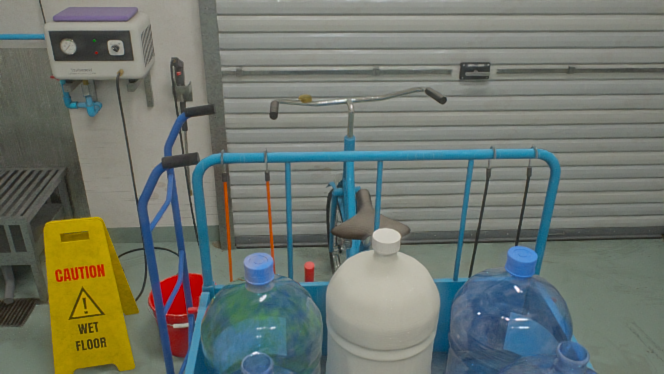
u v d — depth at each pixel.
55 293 2.239
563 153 3.027
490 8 2.651
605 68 2.800
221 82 2.707
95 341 2.311
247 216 3.079
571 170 3.066
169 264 3.010
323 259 3.063
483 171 3.039
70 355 2.300
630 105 2.913
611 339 2.556
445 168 3.028
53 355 2.437
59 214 2.954
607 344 2.529
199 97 2.824
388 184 3.047
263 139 2.882
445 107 2.860
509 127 2.937
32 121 2.828
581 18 2.700
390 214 3.125
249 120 2.832
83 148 2.911
